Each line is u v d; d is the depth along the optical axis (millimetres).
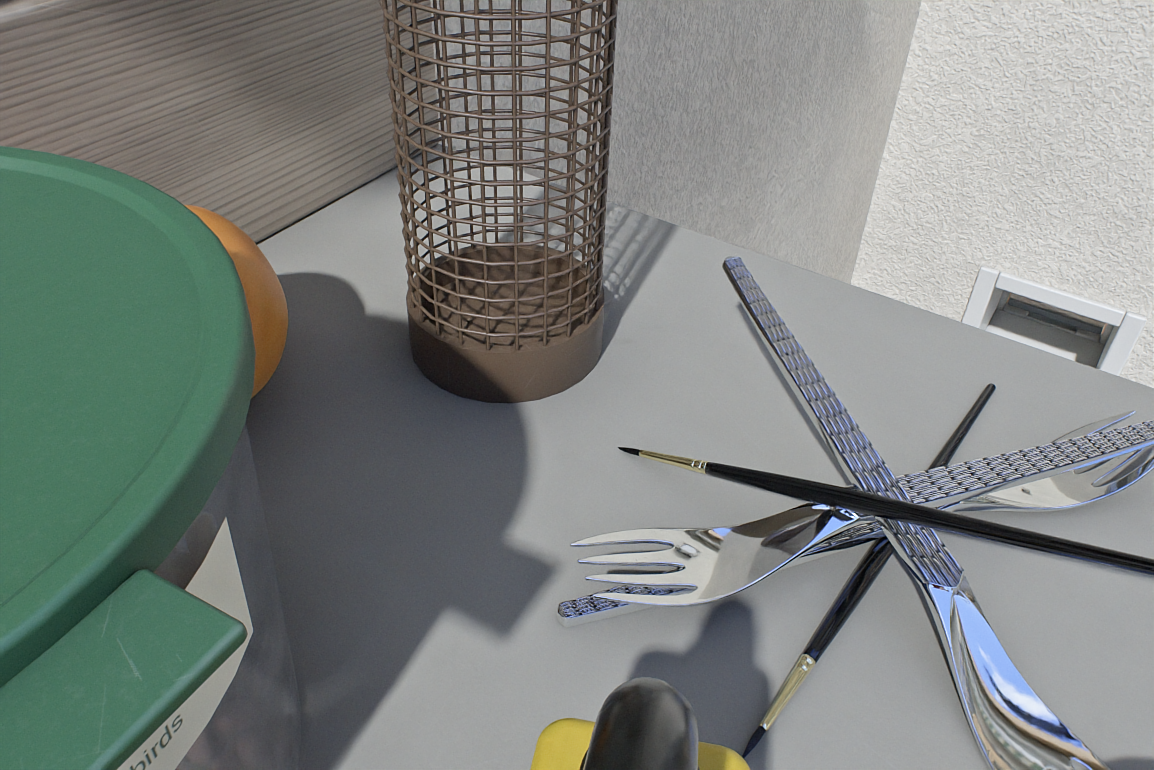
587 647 243
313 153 393
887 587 261
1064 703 235
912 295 1526
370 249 386
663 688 118
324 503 278
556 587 258
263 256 292
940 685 238
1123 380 336
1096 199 1299
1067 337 1618
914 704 234
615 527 275
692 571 251
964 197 1397
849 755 223
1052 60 1240
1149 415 322
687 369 333
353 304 356
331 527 271
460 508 279
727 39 798
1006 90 1289
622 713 111
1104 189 1287
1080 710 234
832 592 259
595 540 248
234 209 369
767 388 326
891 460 300
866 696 235
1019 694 233
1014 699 232
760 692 235
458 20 500
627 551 268
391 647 241
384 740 222
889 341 349
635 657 241
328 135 396
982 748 223
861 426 313
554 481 288
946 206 1419
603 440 303
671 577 247
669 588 254
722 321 356
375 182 430
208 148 348
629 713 111
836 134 1179
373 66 403
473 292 346
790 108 997
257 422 304
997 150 1337
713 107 826
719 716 229
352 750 219
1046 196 1333
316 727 224
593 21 287
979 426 314
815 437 308
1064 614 256
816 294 372
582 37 607
